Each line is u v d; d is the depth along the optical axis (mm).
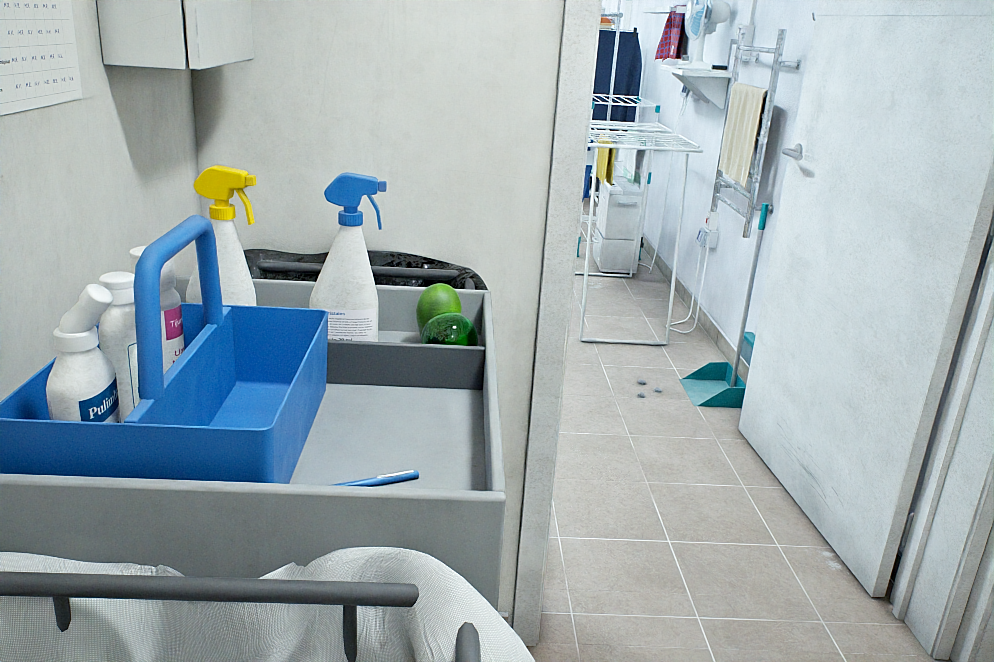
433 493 712
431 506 712
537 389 1702
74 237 1057
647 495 2605
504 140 1529
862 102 2277
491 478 751
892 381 2109
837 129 2405
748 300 3223
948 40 1923
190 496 702
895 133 2120
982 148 1801
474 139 1527
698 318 4194
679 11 4424
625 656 1933
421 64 1477
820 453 2463
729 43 3939
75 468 730
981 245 1843
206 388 918
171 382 804
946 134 1921
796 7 3149
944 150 1927
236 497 704
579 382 3397
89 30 1074
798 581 2241
